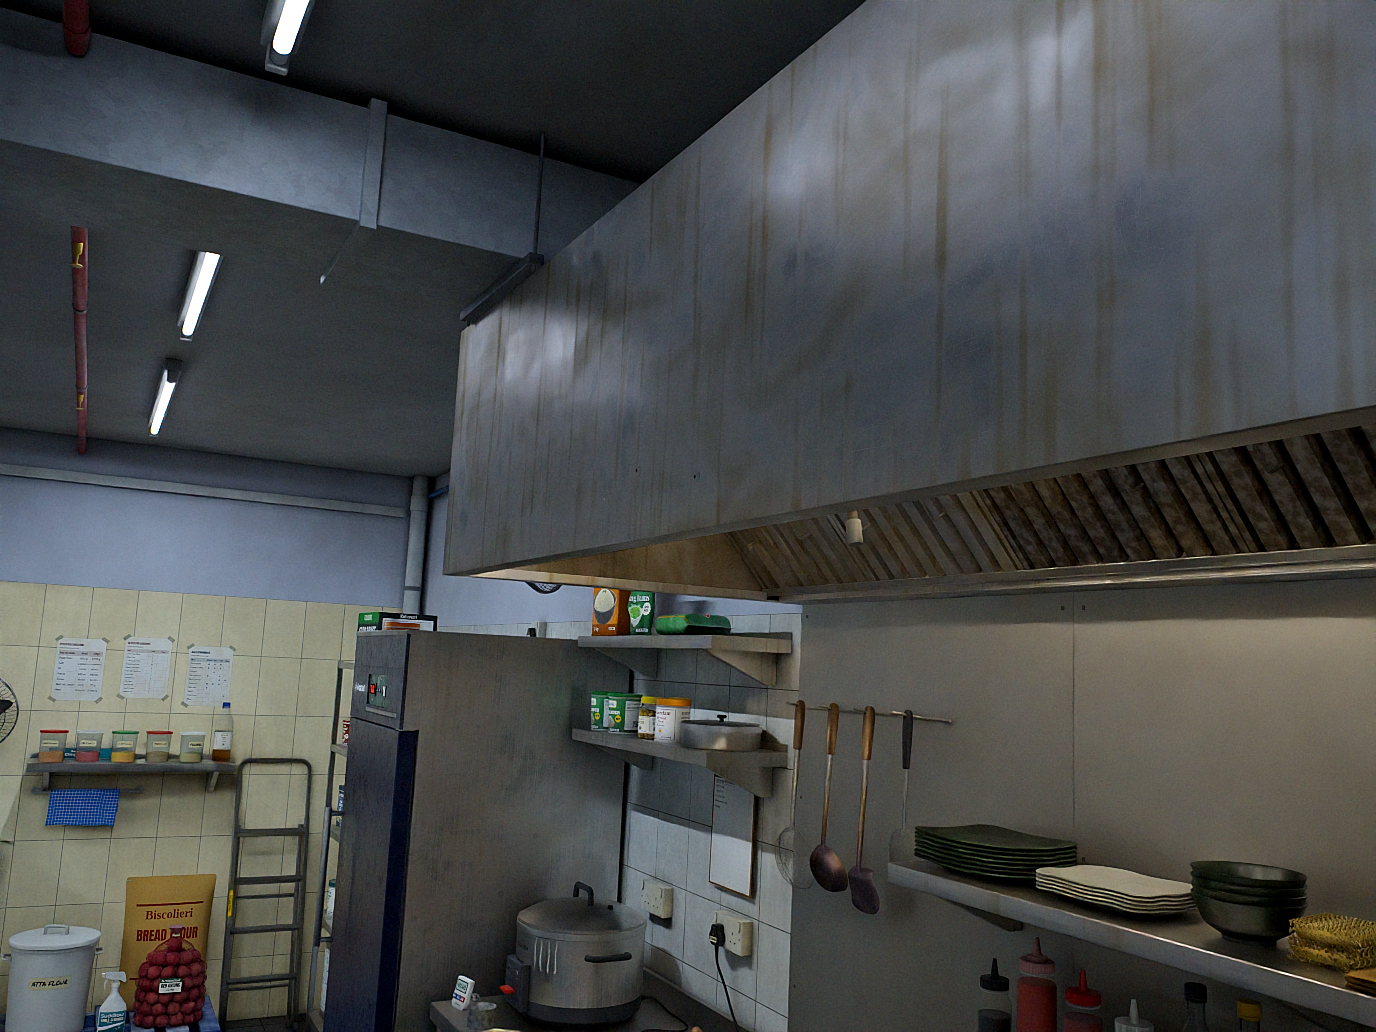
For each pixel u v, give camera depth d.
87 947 4.825
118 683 5.406
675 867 3.303
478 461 2.270
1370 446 1.419
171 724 5.500
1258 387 0.739
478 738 3.409
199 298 2.928
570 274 1.913
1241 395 0.749
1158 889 1.762
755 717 3.003
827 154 1.235
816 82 1.271
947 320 1.025
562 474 1.846
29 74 1.707
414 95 1.968
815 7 1.652
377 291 3.042
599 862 3.559
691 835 3.240
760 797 2.939
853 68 1.207
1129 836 1.911
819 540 2.470
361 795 3.628
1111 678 1.979
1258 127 0.760
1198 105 0.805
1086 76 0.905
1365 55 0.698
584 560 2.578
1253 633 1.748
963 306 1.008
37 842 5.184
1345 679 1.613
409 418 4.653
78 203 1.914
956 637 2.343
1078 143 0.905
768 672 2.922
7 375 4.230
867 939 2.493
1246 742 1.739
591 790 3.570
